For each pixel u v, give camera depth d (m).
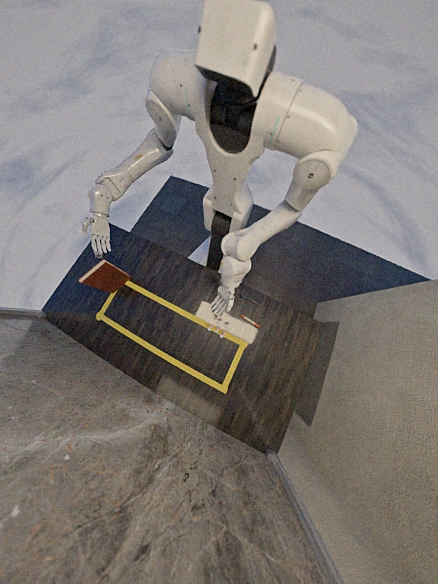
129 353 0.697
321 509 0.505
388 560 0.416
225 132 0.308
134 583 0.183
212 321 0.730
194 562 0.226
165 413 0.557
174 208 1.777
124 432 0.398
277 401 0.639
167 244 1.655
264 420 0.621
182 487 0.332
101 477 0.278
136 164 0.544
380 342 0.765
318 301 1.480
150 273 0.794
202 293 0.765
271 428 0.613
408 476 0.475
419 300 0.671
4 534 0.170
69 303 0.760
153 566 0.204
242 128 0.293
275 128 0.251
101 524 0.220
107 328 0.726
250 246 0.432
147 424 0.464
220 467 0.434
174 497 0.305
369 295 0.947
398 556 0.415
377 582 0.350
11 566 0.154
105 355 0.695
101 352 0.698
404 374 0.613
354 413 0.732
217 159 0.374
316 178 0.295
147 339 0.712
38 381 0.403
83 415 0.382
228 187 0.445
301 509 0.384
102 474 0.283
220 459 0.464
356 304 1.018
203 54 0.197
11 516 0.185
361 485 0.575
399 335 0.693
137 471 0.320
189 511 0.292
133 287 0.777
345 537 0.437
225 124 0.302
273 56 0.205
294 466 0.682
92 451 0.313
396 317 0.739
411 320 0.670
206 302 0.753
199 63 0.205
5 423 0.276
